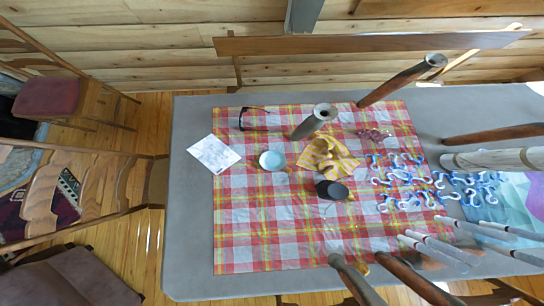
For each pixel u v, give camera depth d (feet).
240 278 1.697
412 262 1.637
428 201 1.921
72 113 3.133
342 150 2.017
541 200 1.978
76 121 4.761
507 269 1.752
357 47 2.520
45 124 4.624
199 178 1.976
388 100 2.328
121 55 3.478
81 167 4.395
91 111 3.445
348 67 4.323
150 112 4.887
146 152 4.544
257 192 1.940
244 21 2.883
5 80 3.938
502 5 2.719
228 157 2.050
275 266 1.732
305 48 2.484
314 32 3.129
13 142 1.422
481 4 2.682
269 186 1.962
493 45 2.633
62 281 2.891
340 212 1.895
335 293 3.714
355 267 1.745
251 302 3.637
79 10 2.483
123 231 3.983
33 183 1.562
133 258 3.829
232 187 1.950
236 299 3.647
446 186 2.006
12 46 2.656
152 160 2.927
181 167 2.002
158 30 2.922
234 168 2.014
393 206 1.925
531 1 2.675
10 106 4.038
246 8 2.586
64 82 3.188
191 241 1.785
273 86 3.364
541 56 4.341
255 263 1.736
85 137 4.630
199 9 2.563
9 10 2.430
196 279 1.688
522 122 2.274
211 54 3.580
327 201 1.926
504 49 3.920
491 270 1.747
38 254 3.290
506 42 2.586
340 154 2.082
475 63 4.450
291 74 4.538
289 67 4.202
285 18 2.670
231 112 2.227
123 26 2.831
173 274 1.688
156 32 2.953
